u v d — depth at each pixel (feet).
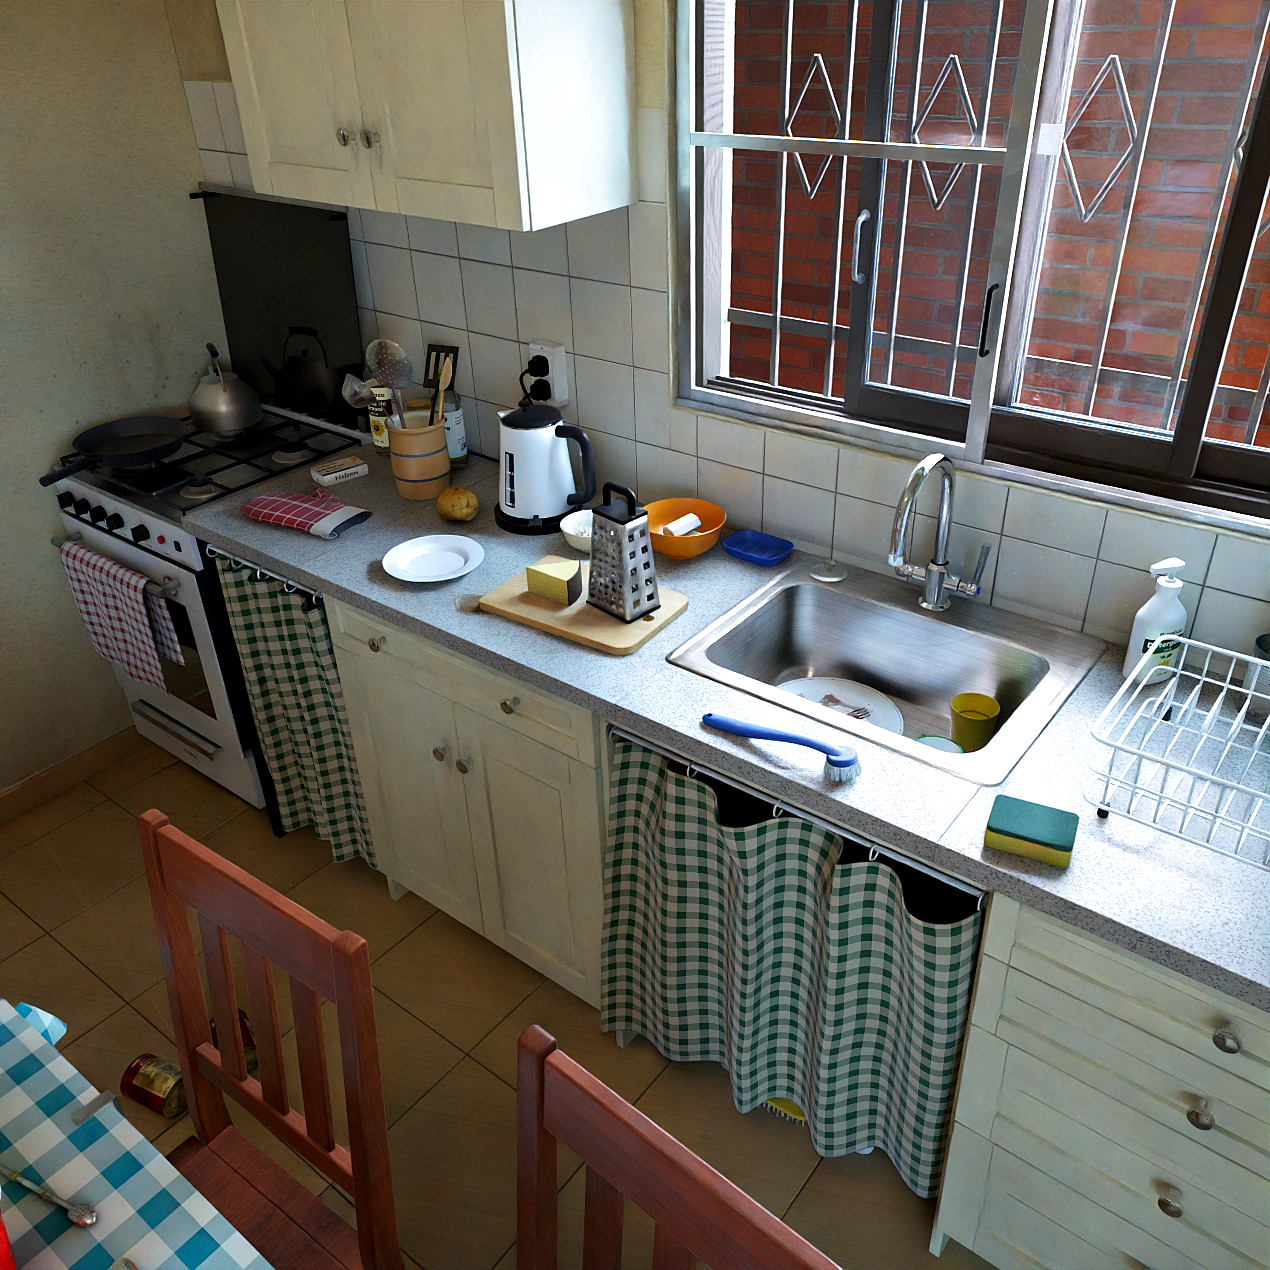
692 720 5.342
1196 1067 4.327
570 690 5.666
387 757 7.392
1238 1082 4.236
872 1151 6.526
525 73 5.540
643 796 6.147
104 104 8.323
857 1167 6.444
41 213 8.202
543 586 6.298
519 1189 3.677
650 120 6.232
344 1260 4.604
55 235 8.318
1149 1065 4.477
